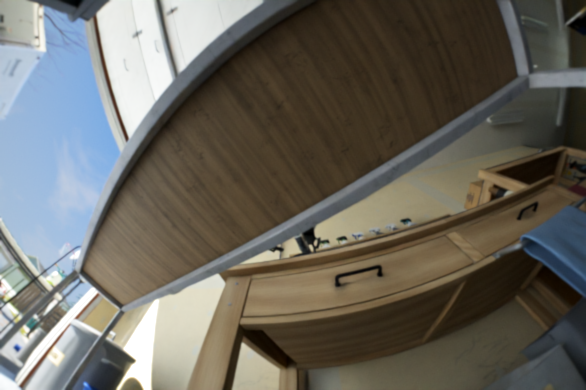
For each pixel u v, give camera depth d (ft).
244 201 0.856
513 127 6.062
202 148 0.738
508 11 0.314
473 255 0.962
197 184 0.816
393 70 0.586
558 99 4.564
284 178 0.803
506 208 1.175
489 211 1.245
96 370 1.085
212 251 1.013
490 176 2.416
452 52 0.515
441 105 0.631
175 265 1.097
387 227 4.378
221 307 1.214
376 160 0.761
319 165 0.775
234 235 0.951
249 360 2.225
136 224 0.943
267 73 0.608
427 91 0.611
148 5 3.190
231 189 0.828
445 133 0.618
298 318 1.022
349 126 0.699
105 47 3.357
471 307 1.360
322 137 0.721
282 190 0.829
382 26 0.506
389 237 1.379
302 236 2.388
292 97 0.651
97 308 2.727
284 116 0.685
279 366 1.804
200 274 1.007
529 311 1.165
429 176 6.649
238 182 0.812
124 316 3.219
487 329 1.452
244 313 1.134
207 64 0.521
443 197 4.959
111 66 3.730
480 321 1.612
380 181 0.722
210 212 0.886
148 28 3.587
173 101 0.576
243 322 1.060
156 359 2.189
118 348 1.564
